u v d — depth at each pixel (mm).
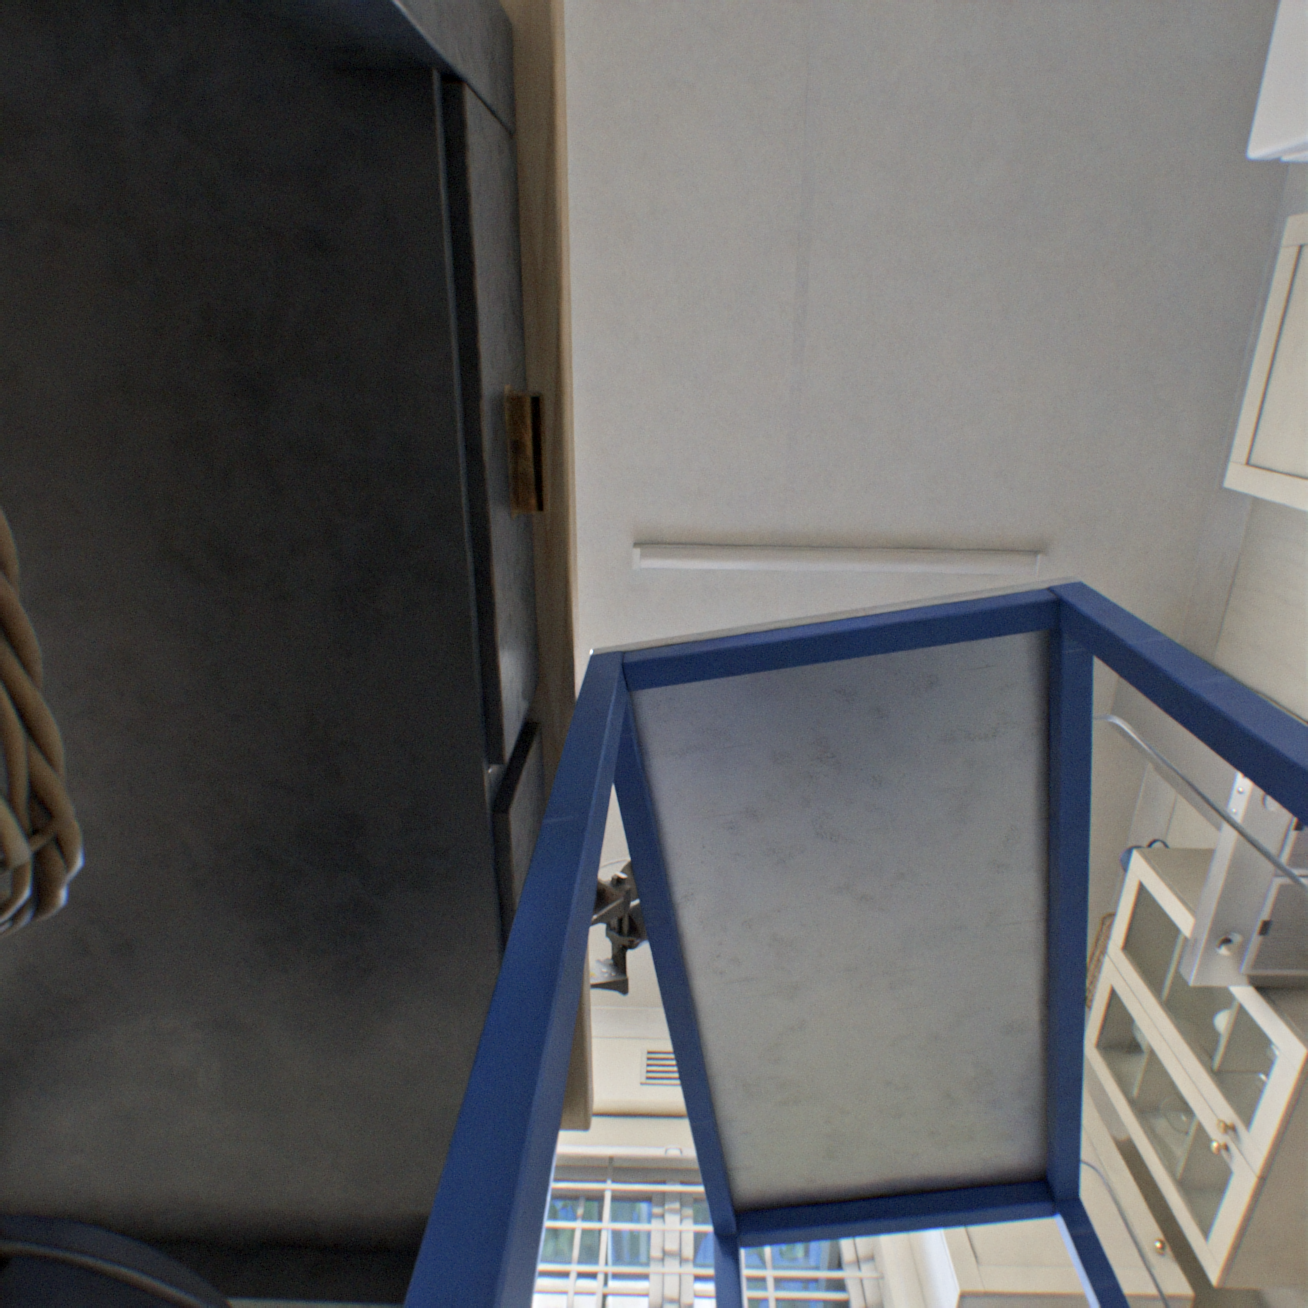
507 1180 270
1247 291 2192
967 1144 933
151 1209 744
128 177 446
